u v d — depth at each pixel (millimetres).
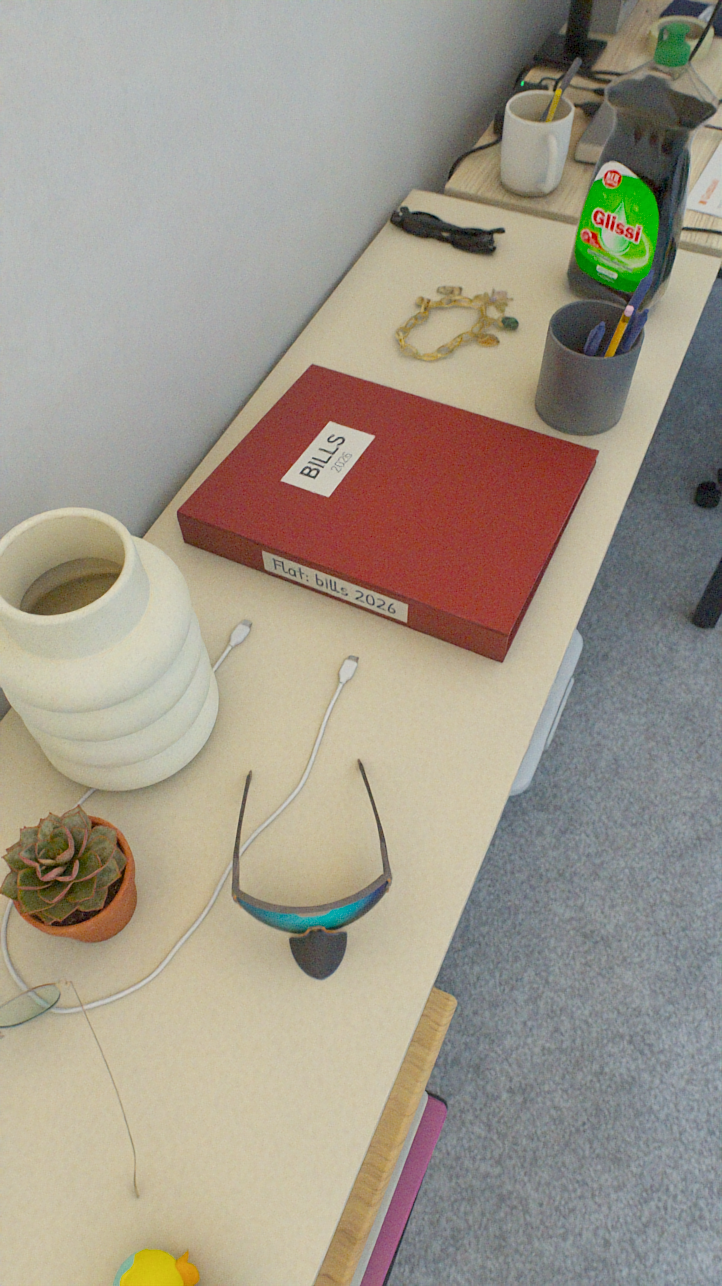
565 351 825
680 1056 1240
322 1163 546
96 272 662
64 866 563
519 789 1199
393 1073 573
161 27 636
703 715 1539
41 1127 561
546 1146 1183
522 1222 1136
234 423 917
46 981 610
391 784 687
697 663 1599
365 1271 651
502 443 864
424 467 839
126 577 549
